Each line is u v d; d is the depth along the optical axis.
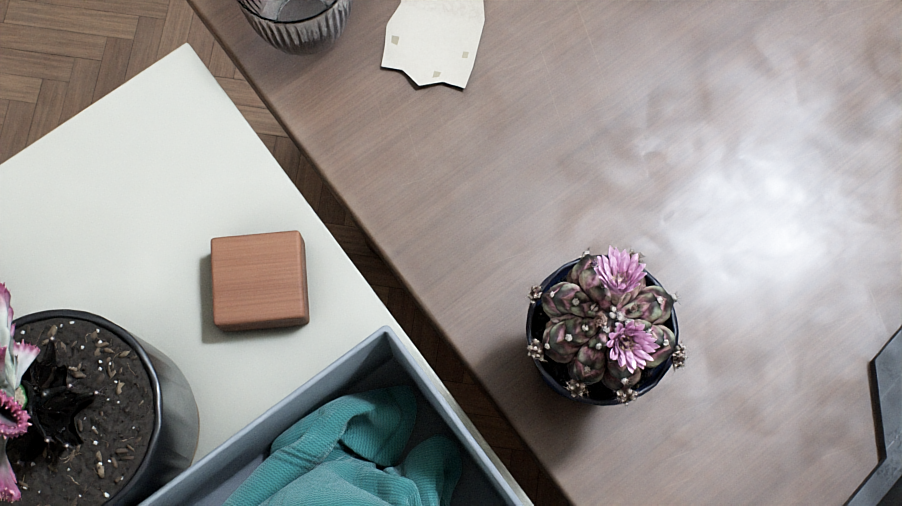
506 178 0.786
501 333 0.758
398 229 0.776
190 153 0.790
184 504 0.702
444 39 0.813
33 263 0.769
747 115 0.800
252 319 0.729
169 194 0.782
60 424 0.599
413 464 0.697
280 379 0.749
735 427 0.742
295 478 0.674
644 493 0.730
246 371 0.750
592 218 0.779
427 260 0.771
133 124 0.795
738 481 0.733
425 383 0.645
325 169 0.787
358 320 0.759
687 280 0.768
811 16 0.820
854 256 0.773
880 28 0.818
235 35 0.814
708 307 0.763
